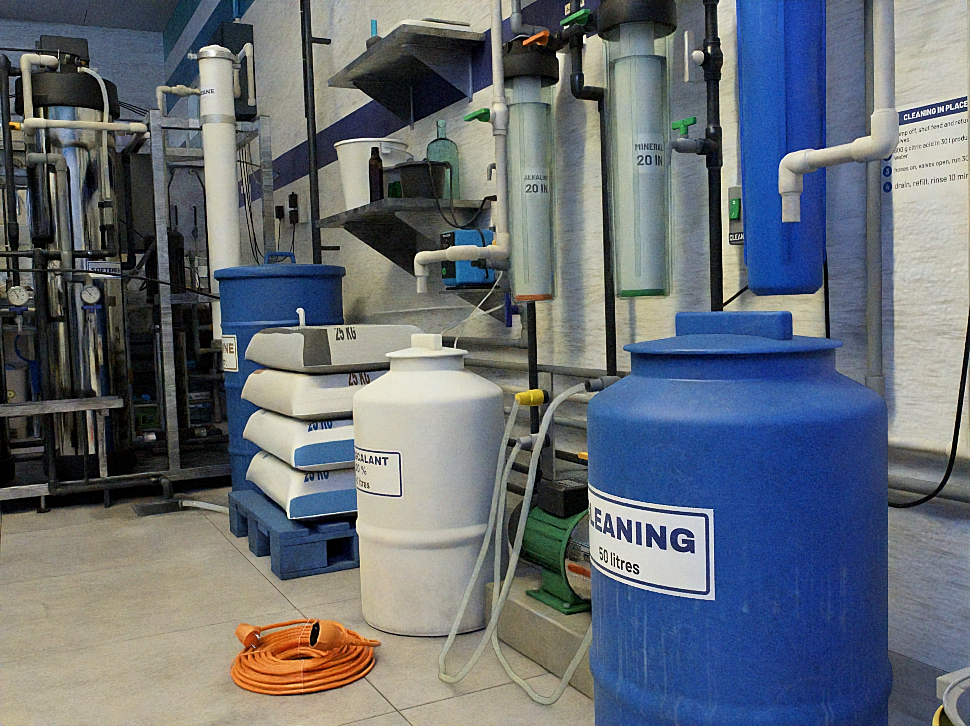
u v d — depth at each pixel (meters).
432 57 2.480
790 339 1.059
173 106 6.837
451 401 1.812
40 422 5.629
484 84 2.467
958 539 1.293
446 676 1.645
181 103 6.532
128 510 3.136
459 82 2.520
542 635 1.657
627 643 1.066
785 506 0.973
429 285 2.869
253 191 4.803
